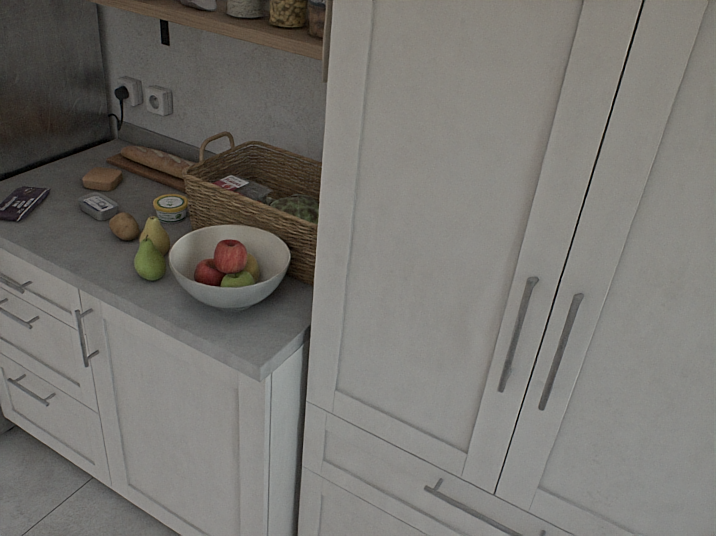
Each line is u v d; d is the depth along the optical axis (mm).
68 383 1787
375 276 1235
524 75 935
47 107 1904
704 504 1079
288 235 1488
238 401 1423
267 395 1360
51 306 1654
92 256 1561
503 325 1124
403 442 1377
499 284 1103
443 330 1206
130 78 2017
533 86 935
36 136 1906
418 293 1200
